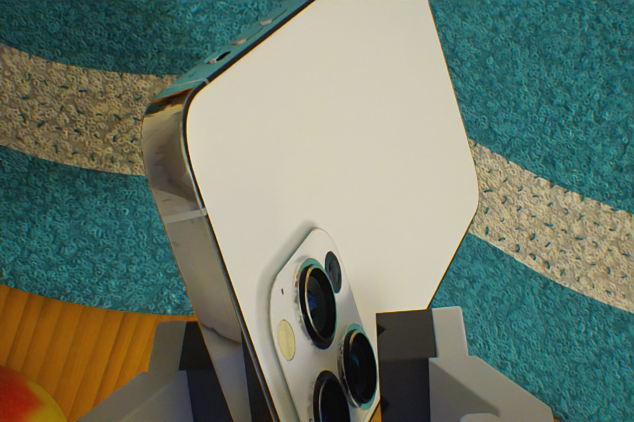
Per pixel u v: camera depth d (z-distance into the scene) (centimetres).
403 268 27.5
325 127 24.9
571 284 42.0
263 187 21.8
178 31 40.5
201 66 21.8
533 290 41.7
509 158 41.9
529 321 41.5
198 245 20.0
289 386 21.0
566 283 42.0
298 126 23.7
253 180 21.5
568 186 42.4
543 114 42.4
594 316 42.0
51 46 39.7
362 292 25.1
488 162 41.8
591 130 42.7
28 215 38.9
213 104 20.7
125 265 39.3
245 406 20.8
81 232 39.2
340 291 23.6
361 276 25.2
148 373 21.7
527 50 42.5
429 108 31.2
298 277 21.8
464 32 42.2
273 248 21.8
